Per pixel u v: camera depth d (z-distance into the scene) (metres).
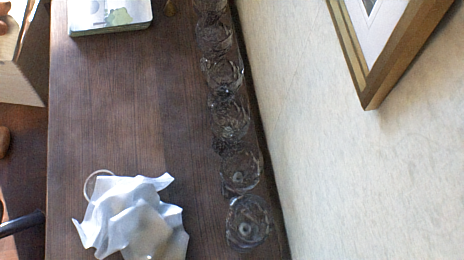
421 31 0.345
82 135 1.047
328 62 0.596
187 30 1.189
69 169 1.008
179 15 1.212
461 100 0.332
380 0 0.414
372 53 0.449
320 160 0.678
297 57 0.734
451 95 0.343
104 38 1.175
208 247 0.931
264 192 0.986
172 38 1.177
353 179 0.557
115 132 1.051
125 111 1.076
